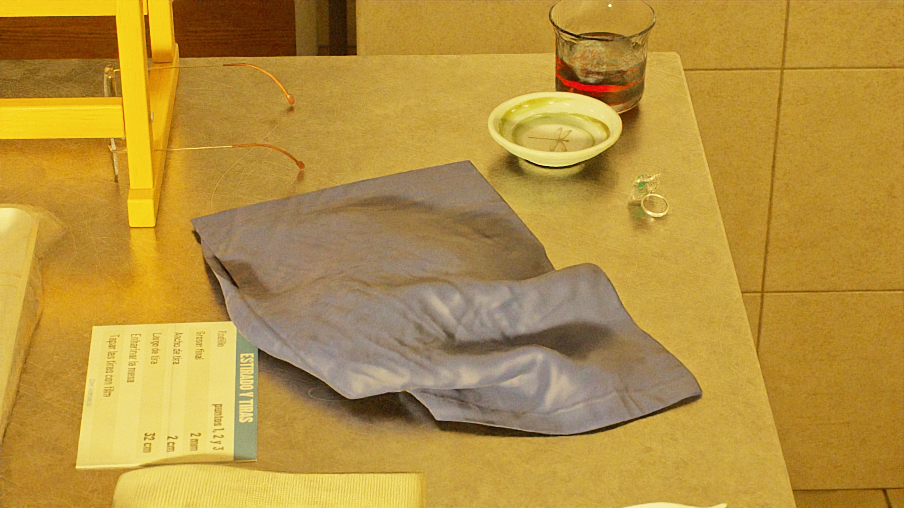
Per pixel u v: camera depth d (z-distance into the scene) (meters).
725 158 2.486
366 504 1.293
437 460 1.337
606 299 1.461
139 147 1.544
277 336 1.414
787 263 2.559
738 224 2.530
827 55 2.423
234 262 1.515
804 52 2.420
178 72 1.753
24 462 1.335
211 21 2.731
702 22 2.398
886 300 2.590
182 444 1.348
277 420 1.371
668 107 1.712
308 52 2.491
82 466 1.330
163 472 1.310
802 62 2.427
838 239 2.545
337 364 1.384
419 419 1.372
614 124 1.643
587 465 1.334
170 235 1.553
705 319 1.466
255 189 1.606
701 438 1.357
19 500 1.304
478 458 1.339
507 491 1.312
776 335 2.610
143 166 1.552
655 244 1.544
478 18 2.387
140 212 1.555
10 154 1.648
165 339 1.443
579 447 1.349
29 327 1.456
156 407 1.380
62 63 1.771
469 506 1.301
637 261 1.526
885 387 2.654
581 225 1.565
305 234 1.531
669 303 1.482
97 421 1.368
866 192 2.514
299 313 1.426
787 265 2.561
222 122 1.690
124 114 1.531
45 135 1.541
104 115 1.535
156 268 1.517
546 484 1.318
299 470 1.329
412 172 1.621
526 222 1.569
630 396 1.384
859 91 2.447
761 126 2.466
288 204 1.582
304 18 2.470
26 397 1.391
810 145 2.480
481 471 1.329
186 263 1.522
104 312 1.471
